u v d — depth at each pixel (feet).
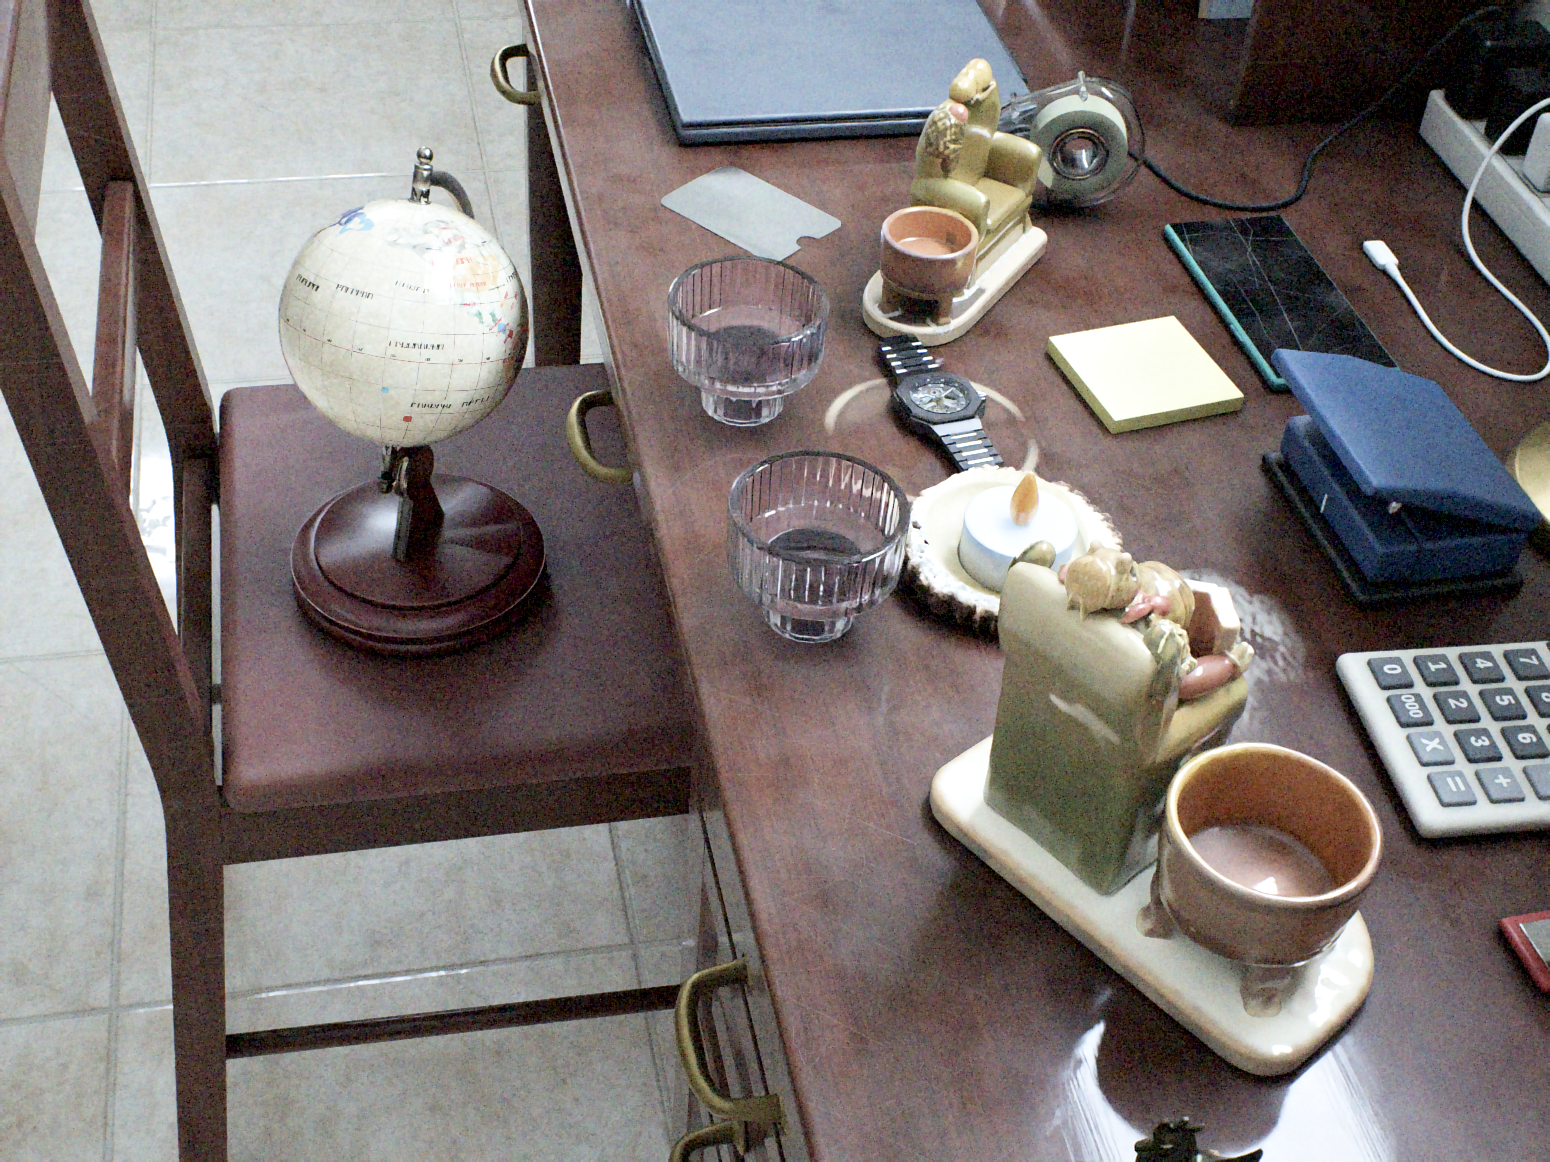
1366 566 3.130
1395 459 3.054
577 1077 5.364
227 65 9.273
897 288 3.549
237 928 5.656
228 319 7.804
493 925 5.719
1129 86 4.369
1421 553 3.114
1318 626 3.110
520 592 4.384
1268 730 2.935
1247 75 4.189
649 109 4.167
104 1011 5.426
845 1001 2.533
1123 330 3.623
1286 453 3.343
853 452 3.360
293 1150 5.150
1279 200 4.052
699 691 2.927
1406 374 3.321
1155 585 2.463
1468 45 4.069
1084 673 2.393
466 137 8.928
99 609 3.731
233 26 9.553
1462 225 3.932
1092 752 2.506
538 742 4.164
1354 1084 2.488
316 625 4.375
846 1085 2.441
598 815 4.372
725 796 2.779
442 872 5.850
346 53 9.426
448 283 3.874
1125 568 2.342
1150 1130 2.421
